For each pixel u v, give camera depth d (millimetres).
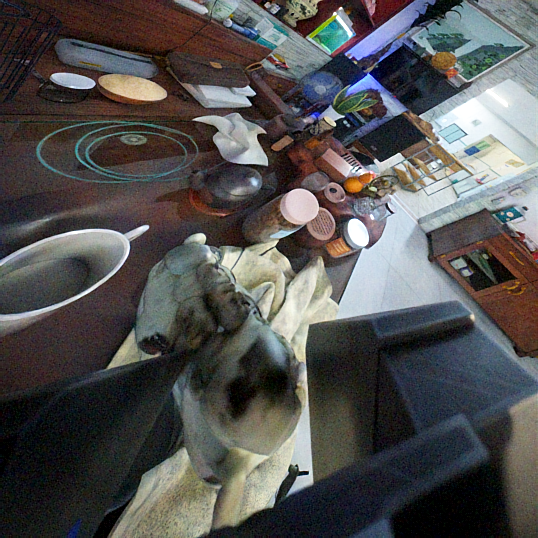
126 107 587
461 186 5999
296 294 348
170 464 162
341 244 490
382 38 2170
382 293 1139
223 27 875
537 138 5164
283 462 225
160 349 77
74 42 555
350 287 1025
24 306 197
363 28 1880
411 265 1546
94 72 601
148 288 90
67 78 465
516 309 1589
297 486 493
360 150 1938
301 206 401
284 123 669
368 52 2304
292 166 641
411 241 1836
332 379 53
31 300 202
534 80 1891
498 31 1956
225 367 63
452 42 2078
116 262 211
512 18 1933
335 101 1404
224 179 381
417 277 1481
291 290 349
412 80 2131
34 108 439
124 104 589
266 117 1085
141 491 148
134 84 567
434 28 2126
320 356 65
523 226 1939
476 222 1906
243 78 934
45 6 546
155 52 819
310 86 1428
